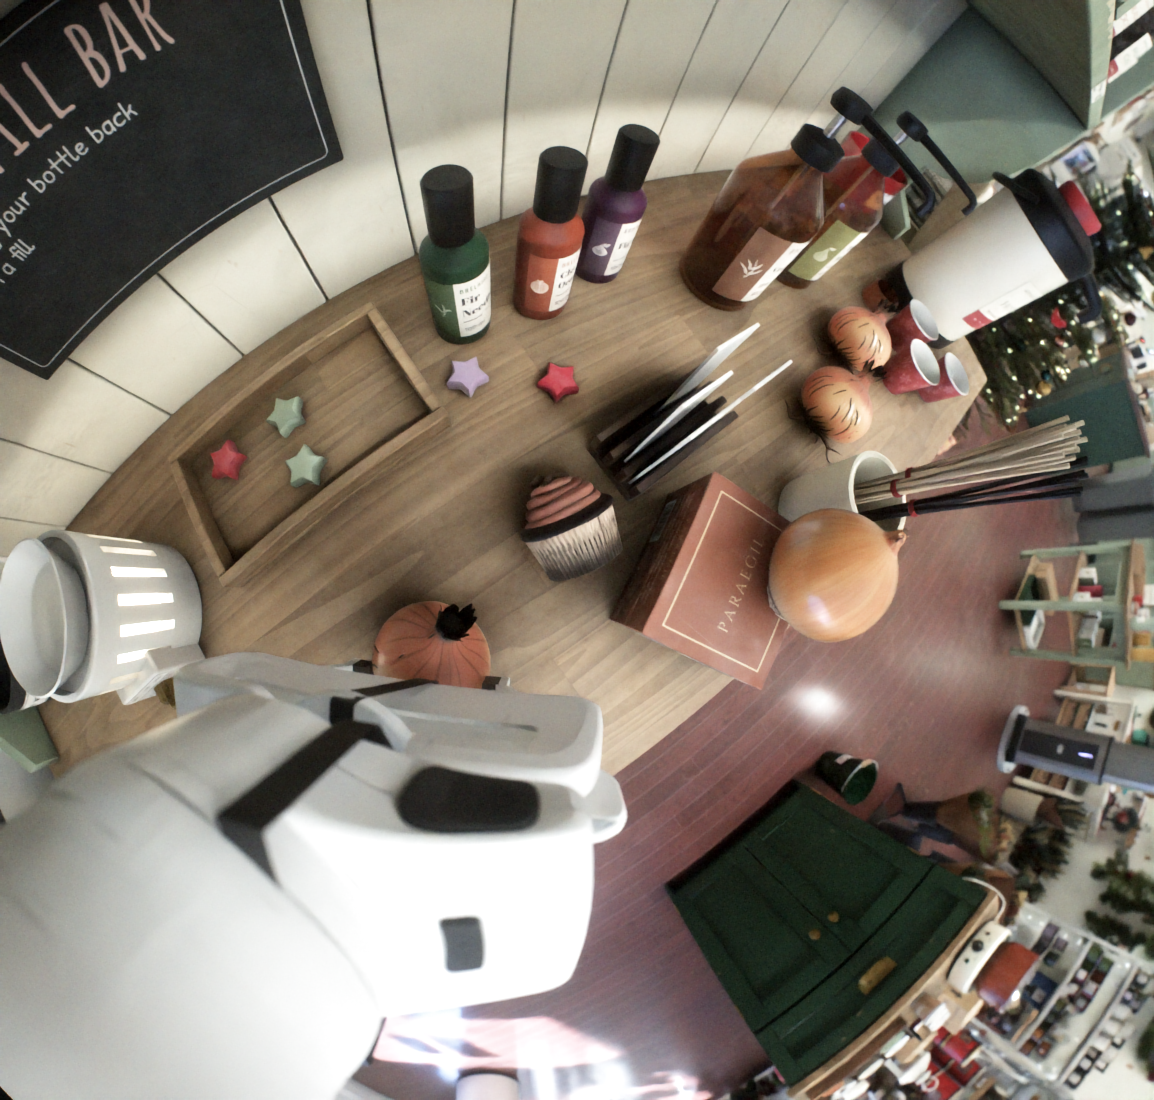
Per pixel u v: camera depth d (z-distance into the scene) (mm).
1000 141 199
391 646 204
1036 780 1500
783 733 1256
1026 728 1437
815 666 1303
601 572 295
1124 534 1480
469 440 285
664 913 1110
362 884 53
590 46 157
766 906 824
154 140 68
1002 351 810
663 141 288
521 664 278
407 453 269
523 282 261
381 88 131
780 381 347
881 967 453
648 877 1114
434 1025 871
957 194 331
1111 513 1611
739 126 295
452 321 255
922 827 1262
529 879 65
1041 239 191
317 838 51
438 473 278
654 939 1091
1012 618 1673
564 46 151
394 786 72
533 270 243
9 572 95
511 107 189
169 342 179
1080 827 1049
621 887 1093
